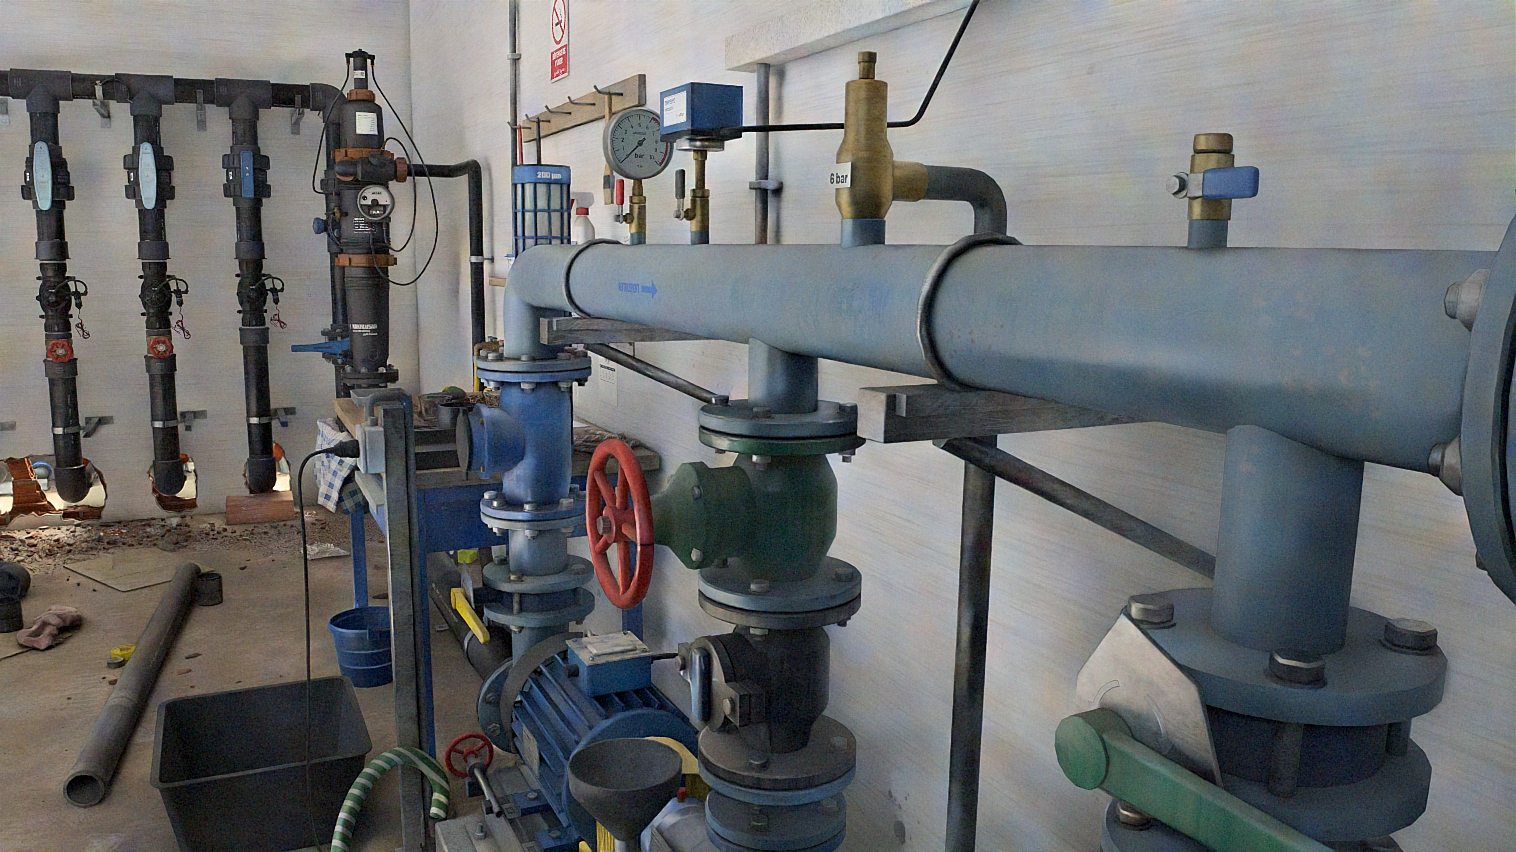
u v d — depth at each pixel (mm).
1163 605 642
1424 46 893
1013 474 917
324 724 2673
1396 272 517
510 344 2033
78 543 4630
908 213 1597
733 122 1292
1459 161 874
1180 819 511
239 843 2226
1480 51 851
